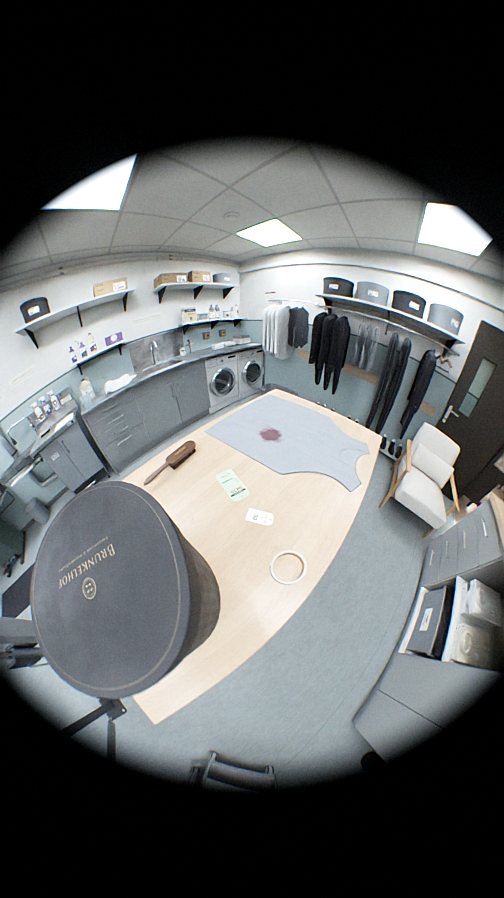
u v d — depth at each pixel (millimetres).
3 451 567
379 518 1350
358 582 976
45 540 151
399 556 1043
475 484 997
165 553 188
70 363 977
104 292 691
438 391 1099
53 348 712
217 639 250
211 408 2506
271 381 2941
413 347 1071
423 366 930
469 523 535
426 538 1083
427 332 828
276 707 333
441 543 775
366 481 563
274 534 451
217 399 2499
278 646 704
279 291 1686
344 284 960
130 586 148
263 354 2642
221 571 379
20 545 705
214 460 642
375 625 679
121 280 720
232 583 358
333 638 691
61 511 203
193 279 1248
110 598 128
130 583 150
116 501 236
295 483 568
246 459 645
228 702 367
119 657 74
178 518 479
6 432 562
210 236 730
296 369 2468
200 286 1451
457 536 614
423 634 372
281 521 477
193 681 158
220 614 299
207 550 417
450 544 654
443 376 956
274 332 1814
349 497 521
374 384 1740
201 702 346
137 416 1620
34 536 927
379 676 351
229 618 292
